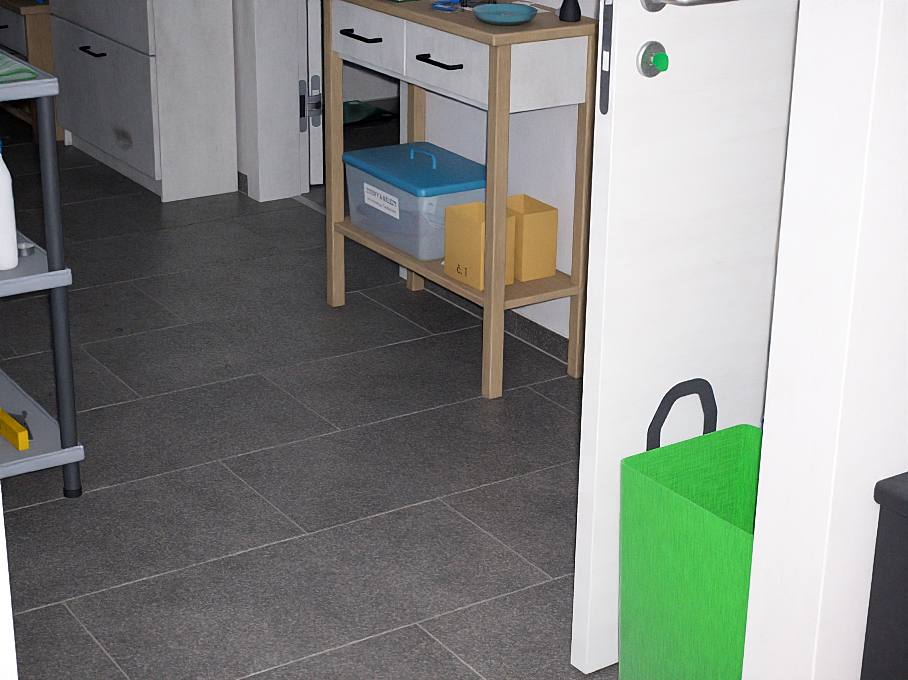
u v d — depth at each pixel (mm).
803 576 2116
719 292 2585
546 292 3723
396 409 3665
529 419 3625
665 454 2491
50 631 2787
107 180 5322
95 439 3498
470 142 4111
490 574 2988
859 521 2092
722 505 2592
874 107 1881
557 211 3776
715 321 2600
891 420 2066
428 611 2865
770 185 2579
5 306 4235
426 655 2735
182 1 4937
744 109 2499
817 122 1952
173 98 5016
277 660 2714
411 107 4221
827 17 1909
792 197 2009
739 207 2555
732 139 2503
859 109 1894
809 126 1964
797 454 2084
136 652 2731
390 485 3315
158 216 4969
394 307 4268
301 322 4158
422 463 3412
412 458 3433
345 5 3939
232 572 2981
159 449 3456
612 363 2499
